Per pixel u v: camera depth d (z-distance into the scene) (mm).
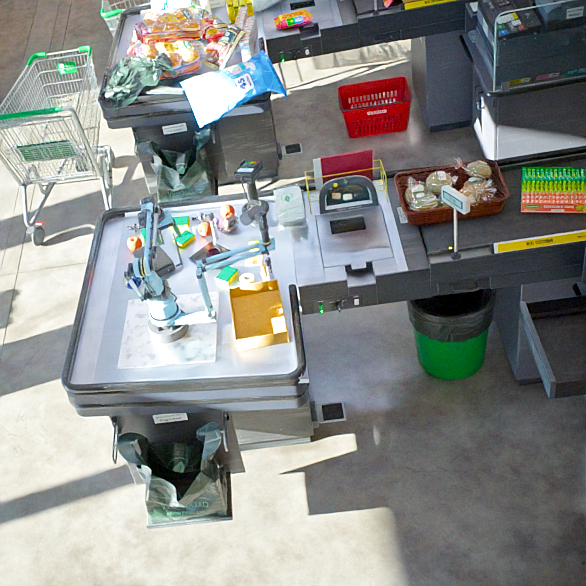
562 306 3496
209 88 4807
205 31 5265
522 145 4969
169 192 5183
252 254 3329
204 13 5364
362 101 5902
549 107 4808
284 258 3850
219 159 5272
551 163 3912
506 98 4777
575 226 3611
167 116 5053
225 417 3589
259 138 5479
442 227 3769
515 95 4764
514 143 4961
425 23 5120
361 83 5833
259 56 4894
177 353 3569
